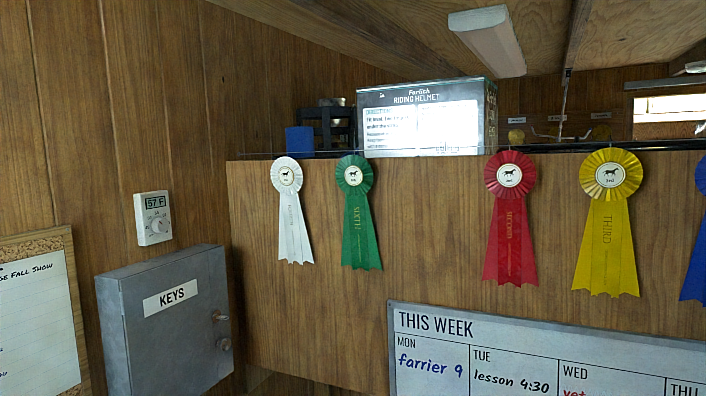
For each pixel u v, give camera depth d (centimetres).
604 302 84.4
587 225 81.9
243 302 126.7
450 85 96.3
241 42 128.6
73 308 82.8
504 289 92.6
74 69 83.8
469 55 206.3
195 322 102.3
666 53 222.7
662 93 254.1
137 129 96.8
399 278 103.3
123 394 88.6
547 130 281.9
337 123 159.8
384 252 104.1
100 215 89.2
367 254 104.5
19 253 74.4
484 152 95.0
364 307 108.7
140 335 88.5
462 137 96.7
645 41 190.8
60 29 81.3
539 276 89.1
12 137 74.4
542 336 89.1
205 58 115.3
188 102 110.2
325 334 115.1
